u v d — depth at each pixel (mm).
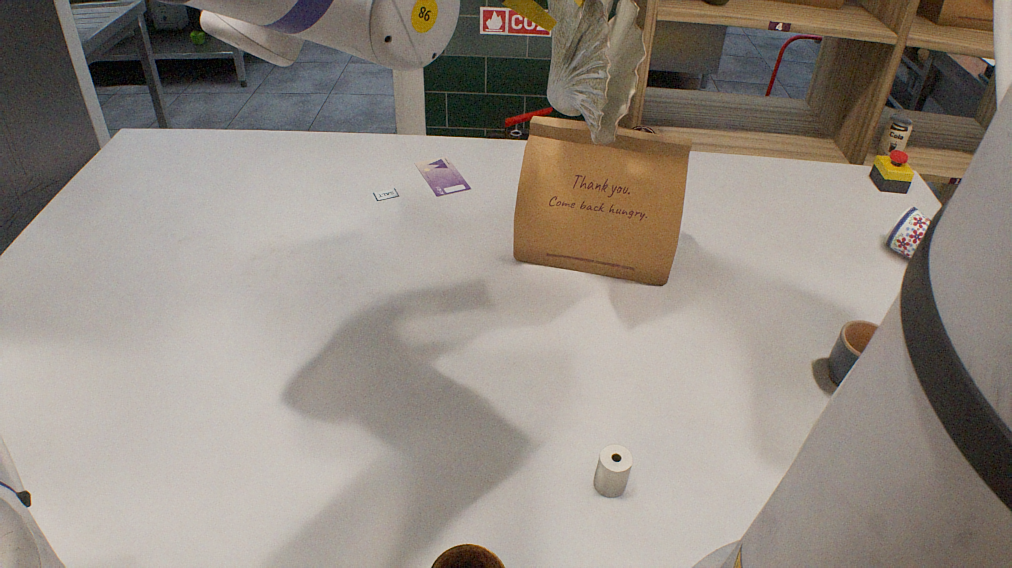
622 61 840
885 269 1179
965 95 2151
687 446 875
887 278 1159
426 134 1767
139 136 1485
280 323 1030
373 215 1257
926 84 2352
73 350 967
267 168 1379
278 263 1142
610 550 760
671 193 1031
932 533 147
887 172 1357
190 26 4001
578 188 1052
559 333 1032
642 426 900
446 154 1437
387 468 838
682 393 946
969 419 130
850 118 1630
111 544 731
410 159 1417
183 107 3596
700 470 846
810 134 1742
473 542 764
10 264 1119
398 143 1469
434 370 967
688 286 1126
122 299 1059
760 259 1189
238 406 903
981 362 128
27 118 1478
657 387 954
